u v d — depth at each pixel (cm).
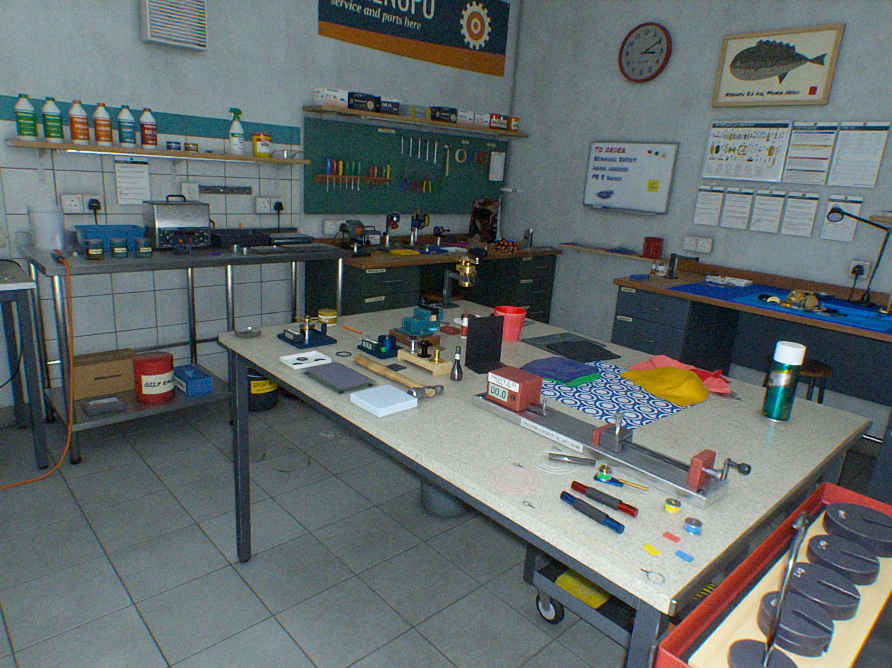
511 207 476.8
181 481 247.5
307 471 262.4
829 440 134.3
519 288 423.9
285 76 335.2
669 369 169.0
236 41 312.8
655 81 377.0
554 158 440.5
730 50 341.2
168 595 184.1
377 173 389.6
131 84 285.0
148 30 275.0
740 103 340.3
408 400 134.8
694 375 160.3
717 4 344.3
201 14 288.9
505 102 457.3
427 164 416.2
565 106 427.7
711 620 77.5
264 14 319.3
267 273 356.5
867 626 76.3
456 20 406.3
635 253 399.6
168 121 299.8
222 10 304.6
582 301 439.2
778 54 323.8
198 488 243.3
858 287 312.2
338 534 219.9
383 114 359.7
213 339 337.6
